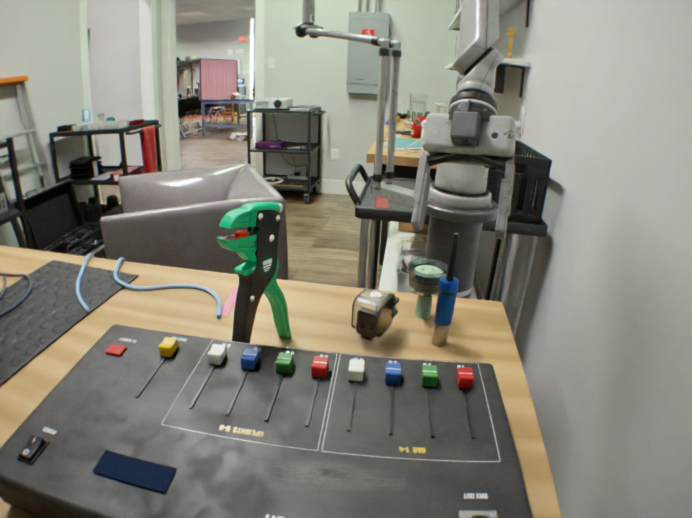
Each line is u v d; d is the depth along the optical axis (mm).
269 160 4235
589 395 812
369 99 3829
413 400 340
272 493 252
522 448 346
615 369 718
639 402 610
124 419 298
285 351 396
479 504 244
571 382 921
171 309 545
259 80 3884
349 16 3430
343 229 3344
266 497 248
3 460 237
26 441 259
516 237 1599
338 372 371
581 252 957
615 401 695
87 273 621
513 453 284
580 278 950
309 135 3596
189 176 1974
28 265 643
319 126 3955
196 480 255
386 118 3881
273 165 4251
